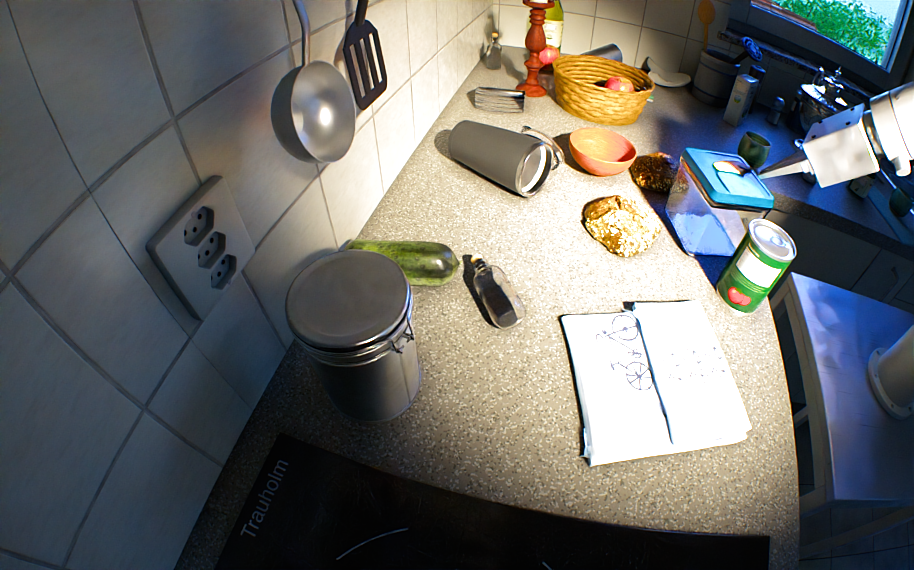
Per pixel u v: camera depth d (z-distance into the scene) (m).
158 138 0.221
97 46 0.153
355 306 0.307
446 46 0.763
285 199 0.386
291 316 0.300
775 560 0.246
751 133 0.693
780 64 0.876
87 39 0.144
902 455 0.268
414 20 0.577
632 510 0.313
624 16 0.991
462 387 0.412
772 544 0.258
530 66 0.848
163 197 0.239
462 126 0.640
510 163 0.572
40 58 0.121
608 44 0.968
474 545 0.301
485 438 0.374
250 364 0.379
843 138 0.268
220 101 0.267
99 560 0.187
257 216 0.349
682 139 0.771
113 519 0.208
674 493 0.317
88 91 0.158
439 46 0.722
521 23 1.118
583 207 0.605
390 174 0.641
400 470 0.354
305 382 0.418
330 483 0.340
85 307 0.189
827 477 0.297
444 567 0.288
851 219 0.599
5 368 0.133
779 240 0.398
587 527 0.303
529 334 0.453
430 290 0.501
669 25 0.956
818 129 0.313
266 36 0.291
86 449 0.191
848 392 0.352
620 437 0.353
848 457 0.295
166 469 0.270
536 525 0.309
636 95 0.731
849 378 0.365
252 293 0.365
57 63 0.132
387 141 0.599
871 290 0.693
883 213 0.617
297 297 0.313
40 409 0.156
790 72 0.875
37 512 0.143
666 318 0.437
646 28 0.992
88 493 0.188
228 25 0.246
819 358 0.395
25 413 0.145
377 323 0.294
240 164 0.310
